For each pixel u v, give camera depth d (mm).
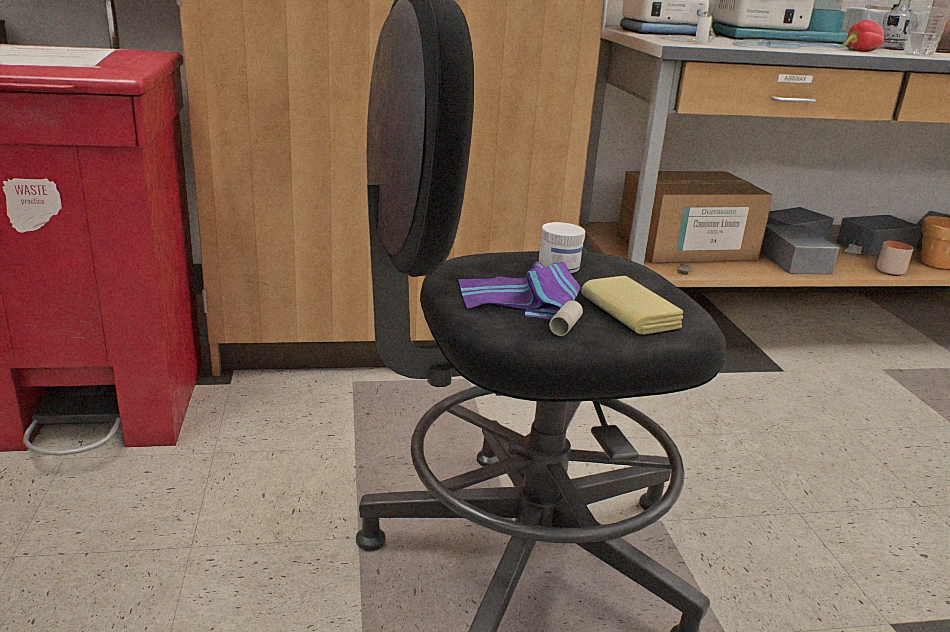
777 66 1911
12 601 1316
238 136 1776
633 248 2074
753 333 2489
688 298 1303
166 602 1334
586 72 1839
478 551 1497
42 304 1568
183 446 1747
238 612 1324
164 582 1375
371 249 1153
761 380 2202
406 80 953
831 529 1622
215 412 1880
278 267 1919
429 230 957
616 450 1094
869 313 2700
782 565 1514
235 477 1657
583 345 1109
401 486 1664
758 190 2279
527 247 2000
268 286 1935
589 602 1395
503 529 1191
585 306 1242
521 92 1835
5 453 1683
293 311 1973
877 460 1868
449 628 1321
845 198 2728
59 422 1717
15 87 1365
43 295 1560
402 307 1205
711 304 2686
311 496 1615
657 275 1391
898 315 2700
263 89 1743
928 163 2722
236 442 1773
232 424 1838
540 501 1403
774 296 2789
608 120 2481
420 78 923
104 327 1607
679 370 1108
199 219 1840
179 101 1774
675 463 1365
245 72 1723
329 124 1797
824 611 1410
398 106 991
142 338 1630
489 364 1080
